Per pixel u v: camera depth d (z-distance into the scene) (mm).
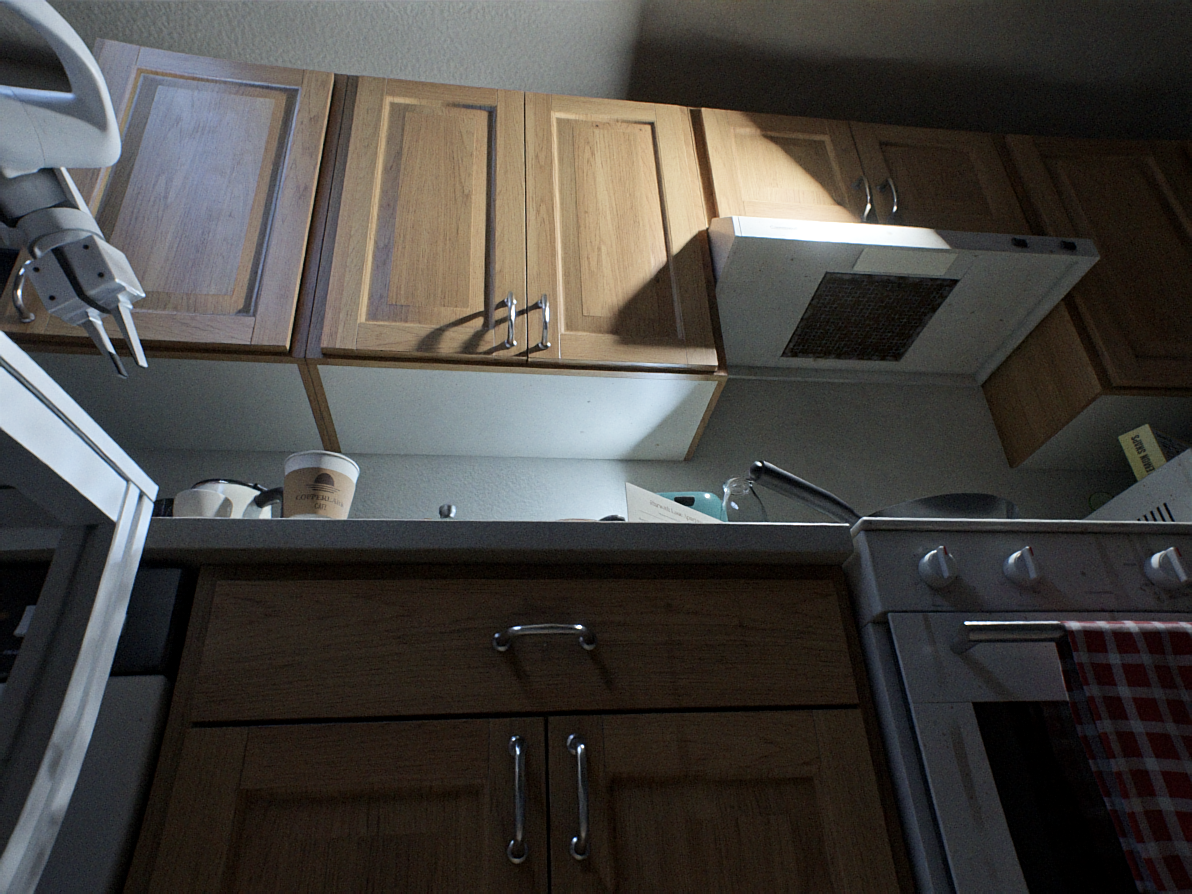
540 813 792
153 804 767
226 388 1429
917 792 853
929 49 2112
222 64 1667
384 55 2032
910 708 881
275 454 1618
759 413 1849
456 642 863
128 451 1575
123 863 744
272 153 1572
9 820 516
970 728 851
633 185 1675
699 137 1812
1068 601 960
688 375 1475
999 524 992
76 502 582
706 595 933
